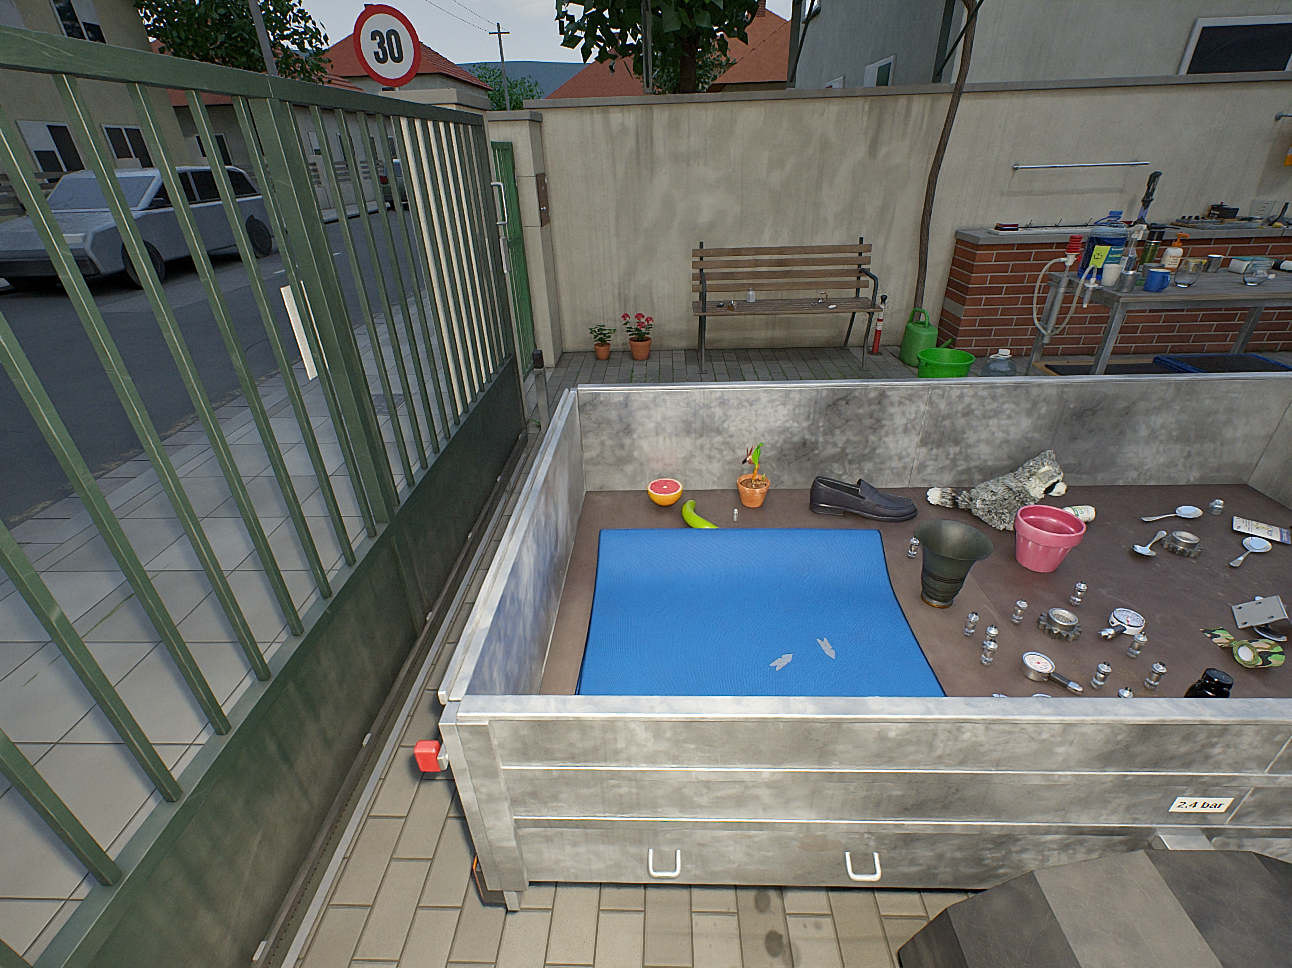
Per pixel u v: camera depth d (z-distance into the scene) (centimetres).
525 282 414.0
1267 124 396.2
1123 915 73.8
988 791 77.3
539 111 405.6
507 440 287.6
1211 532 157.3
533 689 113.7
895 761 74.9
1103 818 79.3
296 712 123.5
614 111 404.2
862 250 430.0
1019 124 400.6
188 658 95.6
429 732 169.1
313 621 128.6
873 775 75.8
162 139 91.8
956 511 169.9
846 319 467.9
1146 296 271.9
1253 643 115.9
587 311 471.2
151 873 87.2
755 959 119.6
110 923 80.7
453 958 121.3
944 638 126.8
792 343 478.6
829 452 177.6
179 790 93.6
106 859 81.4
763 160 415.8
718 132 408.4
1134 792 76.4
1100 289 285.6
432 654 194.9
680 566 147.0
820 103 398.3
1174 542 150.3
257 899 111.3
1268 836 79.5
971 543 132.1
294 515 124.4
